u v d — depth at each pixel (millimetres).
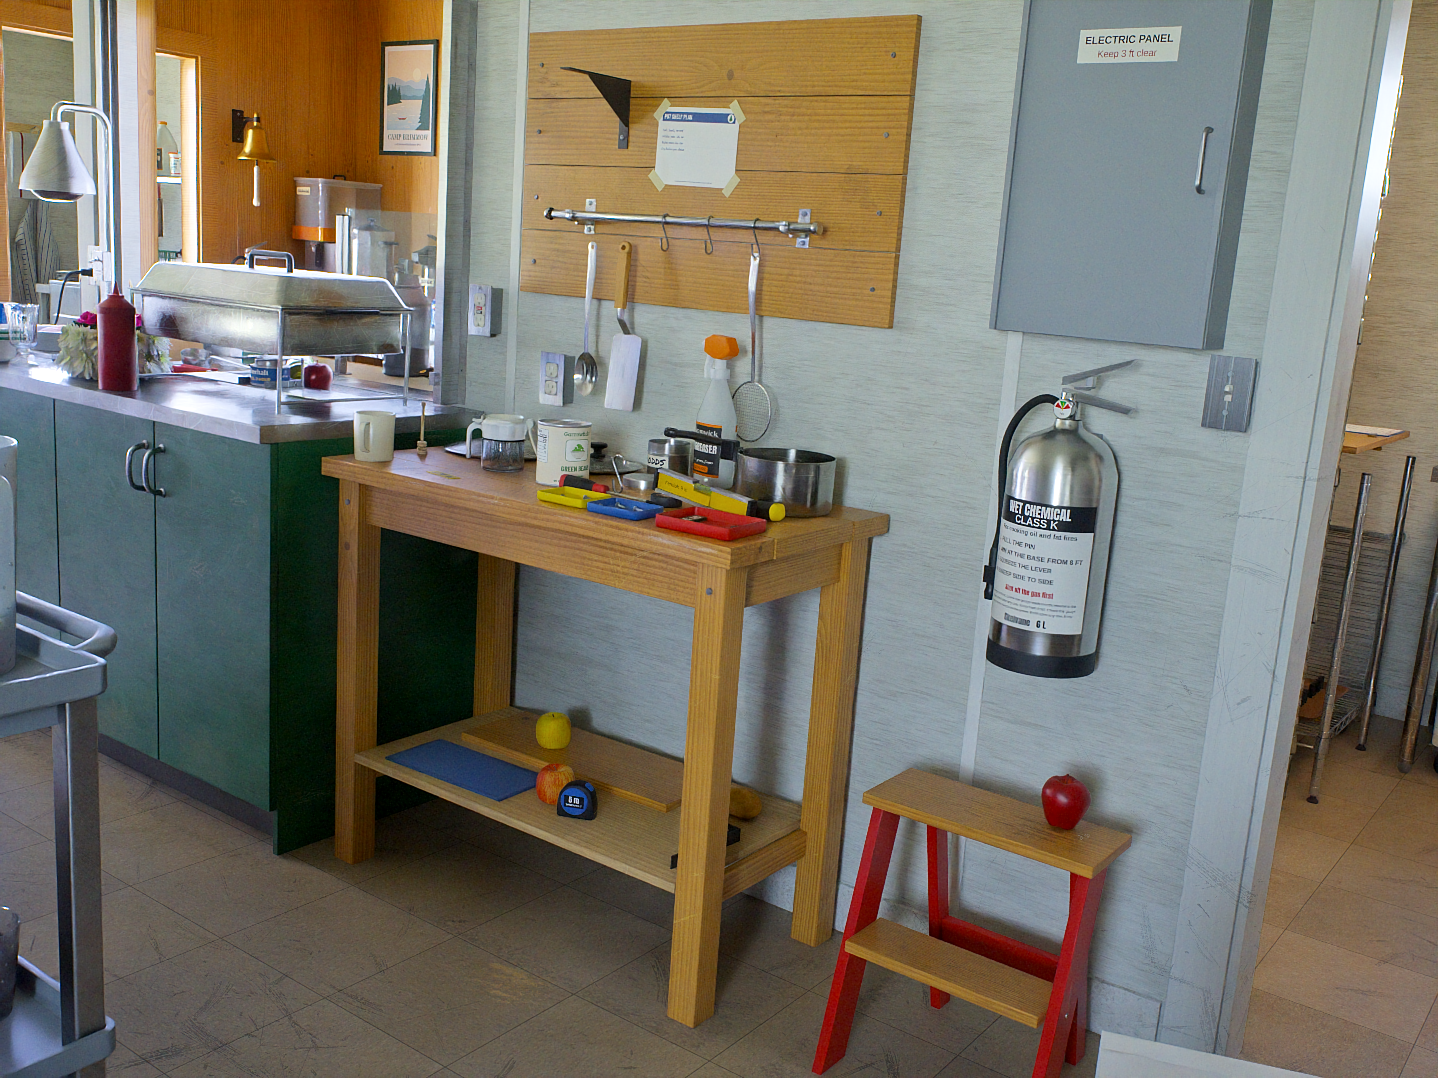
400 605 3070
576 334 2999
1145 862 2374
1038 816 2224
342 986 2434
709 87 2687
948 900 2613
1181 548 2269
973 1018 2477
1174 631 2294
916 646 2591
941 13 2403
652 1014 2415
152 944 2528
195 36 6235
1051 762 2456
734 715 2307
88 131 4002
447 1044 2282
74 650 1274
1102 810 2409
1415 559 4352
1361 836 3445
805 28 2544
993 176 2384
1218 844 2278
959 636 2534
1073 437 2208
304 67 6736
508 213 3075
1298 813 3567
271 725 2846
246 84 6502
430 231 6818
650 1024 2384
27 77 8130
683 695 2946
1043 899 2499
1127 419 2296
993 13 2347
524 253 3033
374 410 2787
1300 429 2121
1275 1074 993
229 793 3084
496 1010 2393
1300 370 2110
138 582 3072
